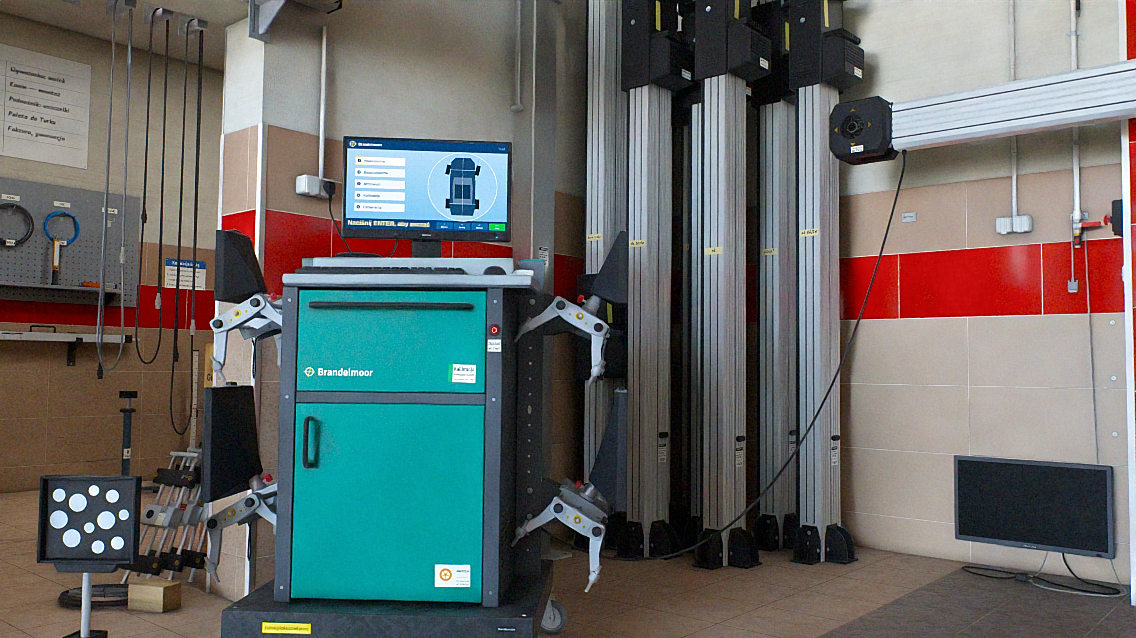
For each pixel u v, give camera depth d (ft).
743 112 13.145
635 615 9.900
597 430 13.603
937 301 13.317
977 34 13.142
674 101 15.080
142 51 20.896
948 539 13.056
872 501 13.806
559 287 14.211
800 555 12.841
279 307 8.829
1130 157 10.819
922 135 11.499
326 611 7.328
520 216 13.036
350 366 7.690
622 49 13.534
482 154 9.047
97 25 19.402
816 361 12.928
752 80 13.124
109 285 20.136
